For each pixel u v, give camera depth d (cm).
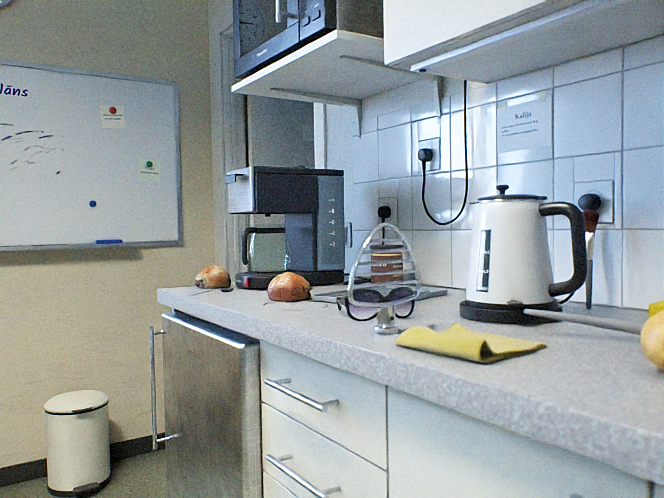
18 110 238.6
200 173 284.3
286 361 106.0
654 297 105.2
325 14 122.6
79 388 255.6
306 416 100.4
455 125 145.6
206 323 139.2
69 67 250.0
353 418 88.2
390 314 89.1
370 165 176.2
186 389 142.7
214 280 157.9
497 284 97.3
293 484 105.5
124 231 263.6
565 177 119.7
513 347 74.2
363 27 128.0
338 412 91.7
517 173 130.0
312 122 291.4
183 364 144.0
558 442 53.0
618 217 110.4
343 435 90.7
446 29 103.9
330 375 93.3
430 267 155.3
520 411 56.5
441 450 72.0
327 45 124.9
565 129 119.3
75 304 253.8
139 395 270.4
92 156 255.1
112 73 258.5
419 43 110.1
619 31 100.6
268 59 145.7
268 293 131.2
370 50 129.1
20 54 239.5
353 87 163.5
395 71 141.7
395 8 115.6
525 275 96.2
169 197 274.9
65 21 248.7
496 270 97.5
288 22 135.8
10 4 237.0
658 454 45.3
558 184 121.2
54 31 246.4
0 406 238.6
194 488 140.4
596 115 113.4
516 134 129.6
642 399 54.3
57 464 228.1
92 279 257.5
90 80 253.9
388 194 169.3
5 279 238.5
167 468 159.1
